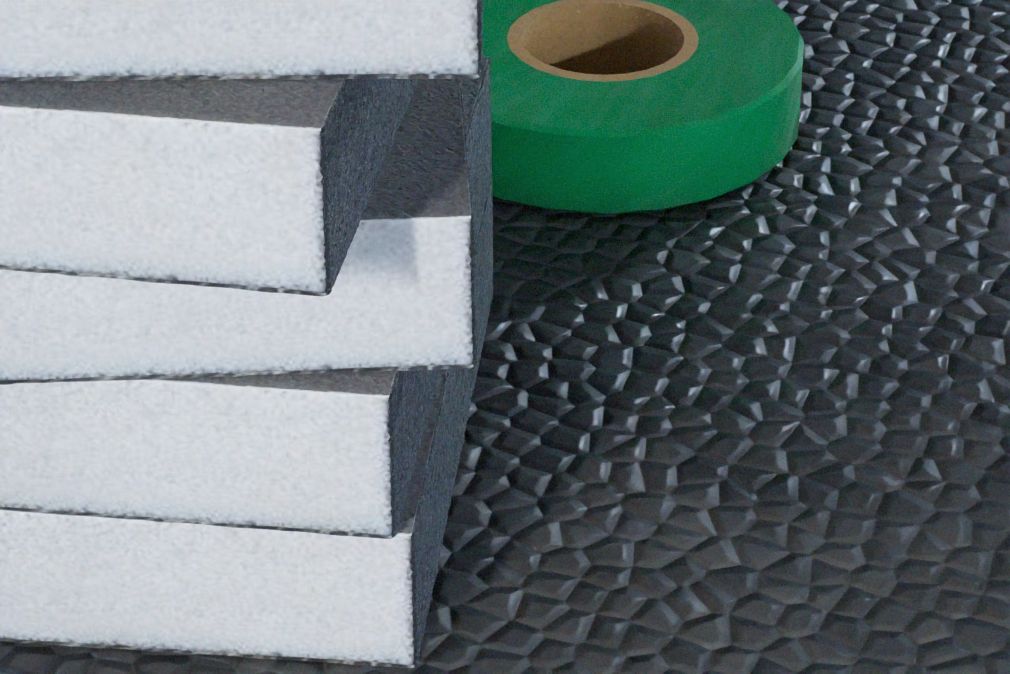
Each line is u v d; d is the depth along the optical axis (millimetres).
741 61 544
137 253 361
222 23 355
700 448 461
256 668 411
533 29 562
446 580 430
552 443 462
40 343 384
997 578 429
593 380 479
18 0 353
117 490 399
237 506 398
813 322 495
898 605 424
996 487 451
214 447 393
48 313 382
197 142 351
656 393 475
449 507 446
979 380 478
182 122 350
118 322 383
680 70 541
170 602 410
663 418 469
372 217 378
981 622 420
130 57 357
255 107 352
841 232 523
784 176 542
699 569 432
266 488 396
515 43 551
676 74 539
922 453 459
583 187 525
